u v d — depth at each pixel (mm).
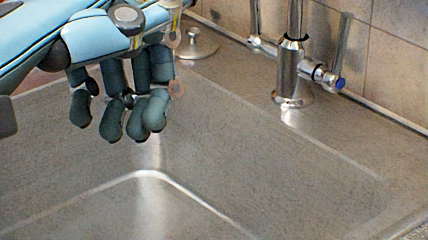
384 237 951
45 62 535
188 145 1291
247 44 1196
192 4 600
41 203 1265
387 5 1104
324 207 1122
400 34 1104
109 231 1242
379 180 1043
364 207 1073
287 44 1134
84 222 1257
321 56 1215
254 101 1179
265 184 1192
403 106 1137
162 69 614
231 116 1206
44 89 1208
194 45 1286
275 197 1184
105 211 1278
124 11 560
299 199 1152
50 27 527
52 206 1278
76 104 621
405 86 1124
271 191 1187
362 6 1134
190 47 1281
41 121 1221
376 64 1148
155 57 614
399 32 1104
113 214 1273
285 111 1159
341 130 1124
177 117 1292
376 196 1053
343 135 1114
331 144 1098
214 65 1257
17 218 1247
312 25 1208
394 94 1142
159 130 613
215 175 1264
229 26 1334
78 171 1289
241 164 1217
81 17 541
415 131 1128
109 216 1269
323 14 1187
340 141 1103
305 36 1140
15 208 1239
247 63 1263
